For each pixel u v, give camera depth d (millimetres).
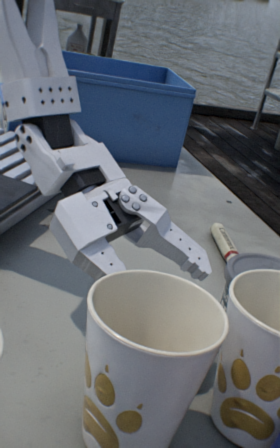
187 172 919
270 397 379
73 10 3600
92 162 442
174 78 956
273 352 361
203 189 865
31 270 562
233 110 5043
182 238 437
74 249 409
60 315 507
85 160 439
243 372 382
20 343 462
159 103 867
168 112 878
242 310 370
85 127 853
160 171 896
